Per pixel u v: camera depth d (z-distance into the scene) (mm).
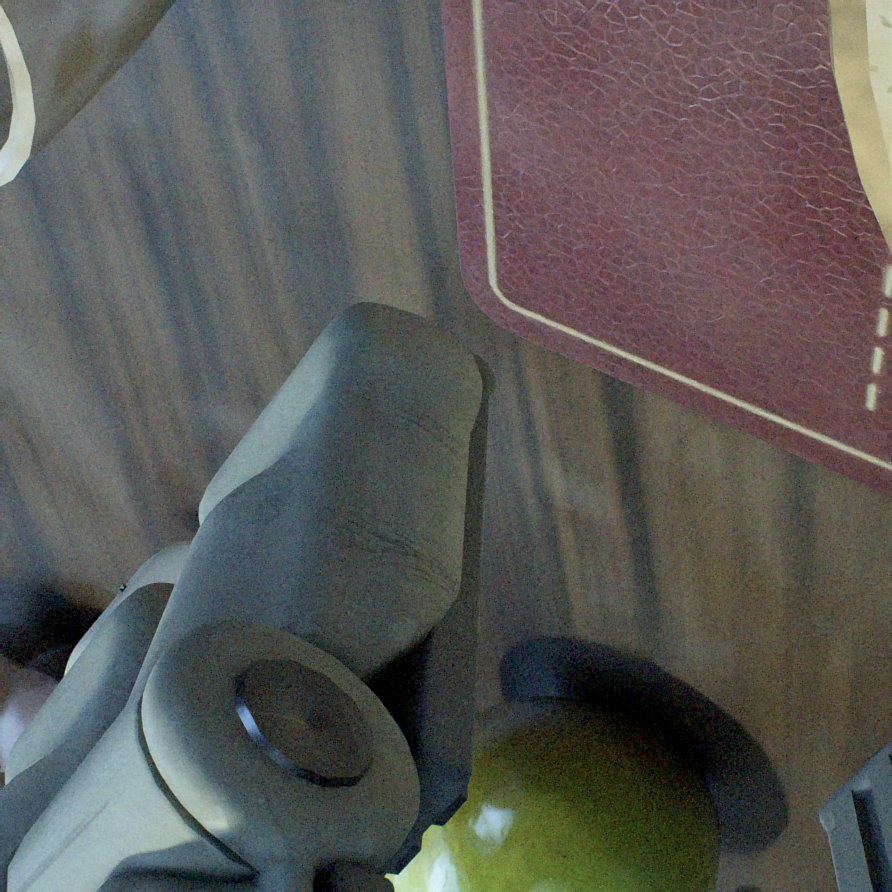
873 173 302
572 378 420
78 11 326
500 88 361
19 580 649
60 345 526
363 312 155
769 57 323
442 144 389
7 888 122
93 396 536
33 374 545
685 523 434
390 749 120
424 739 124
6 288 520
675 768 482
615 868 461
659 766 478
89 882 116
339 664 123
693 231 361
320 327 456
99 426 546
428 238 412
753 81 329
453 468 146
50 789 155
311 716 117
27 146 335
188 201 448
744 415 389
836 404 373
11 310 526
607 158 360
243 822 111
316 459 142
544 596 486
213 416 509
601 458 434
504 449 451
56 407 551
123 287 489
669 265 371
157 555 541
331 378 151
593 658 494
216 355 488
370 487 140
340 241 429
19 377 550
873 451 377
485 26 352
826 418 377
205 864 112
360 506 138
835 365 366
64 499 589
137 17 342
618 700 502
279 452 152
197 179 441
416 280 424
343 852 112
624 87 345
